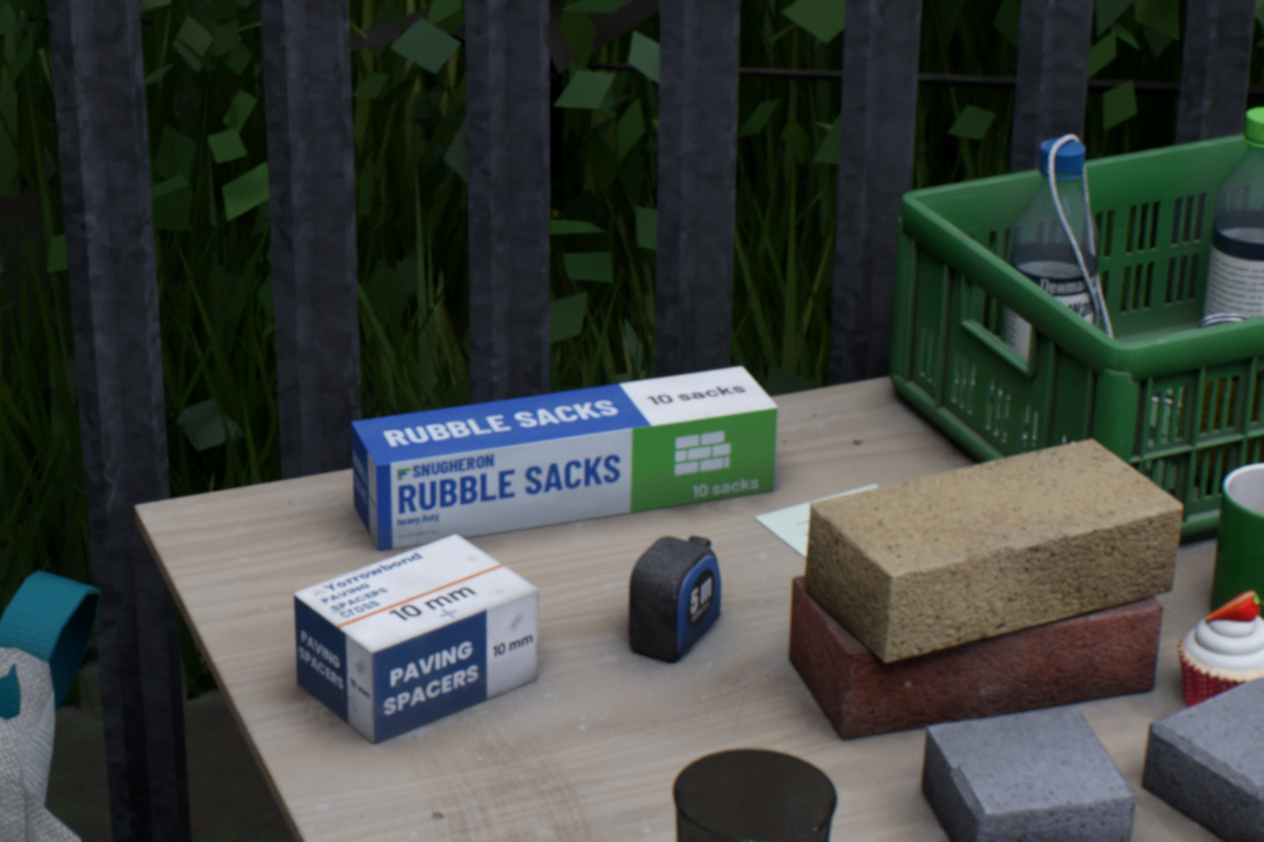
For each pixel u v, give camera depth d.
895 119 2.135
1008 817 1.541
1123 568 1.687
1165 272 2.144
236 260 3.613
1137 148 3.955
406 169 4.271
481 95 2.045
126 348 2.066
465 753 1.721
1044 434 1.901
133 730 2.198
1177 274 2.149
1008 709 1.709
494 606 1.748
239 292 3.625
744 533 1.947
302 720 1.768
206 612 1.899
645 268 3.688
